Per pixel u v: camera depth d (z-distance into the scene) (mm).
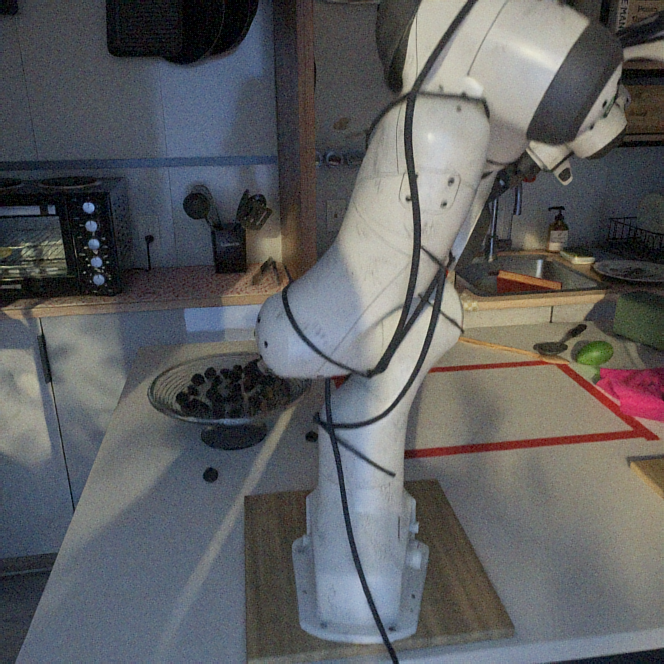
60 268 1897
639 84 2292
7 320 1800
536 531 927
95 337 1862
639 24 923
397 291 621
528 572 847
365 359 707
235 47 2017
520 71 505
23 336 1824
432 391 1366
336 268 639
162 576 845
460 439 1175
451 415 1264
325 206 2243
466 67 520
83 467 1998
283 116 1915
